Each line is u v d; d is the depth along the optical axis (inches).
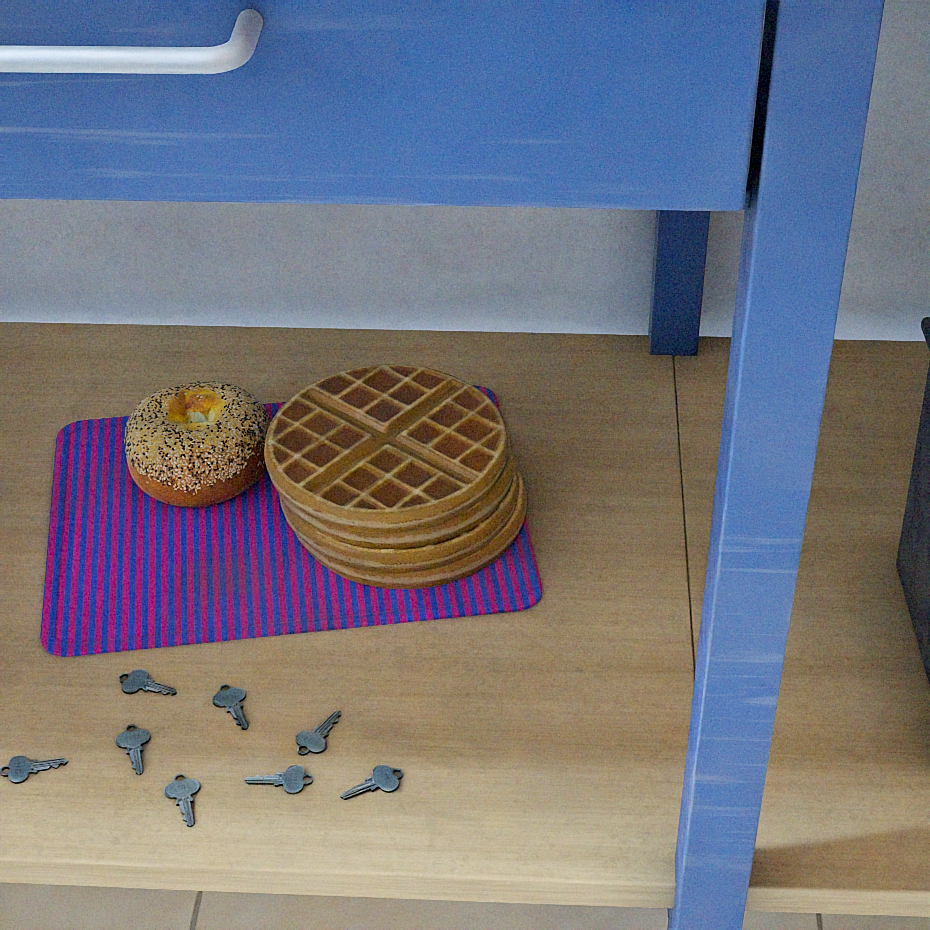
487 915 48.60
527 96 26.63
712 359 56.63
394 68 26.44
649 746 43.85
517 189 27.70
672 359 56.67
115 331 58.27
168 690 45.43
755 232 28.09
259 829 41.96
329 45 26.25
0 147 27.70
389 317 59.35
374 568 47.50
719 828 37.88
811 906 40.81
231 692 45.33
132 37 26.33
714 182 27.42
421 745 43.97
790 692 45.22
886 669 45.81
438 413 49.73
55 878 41.71
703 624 35.29
